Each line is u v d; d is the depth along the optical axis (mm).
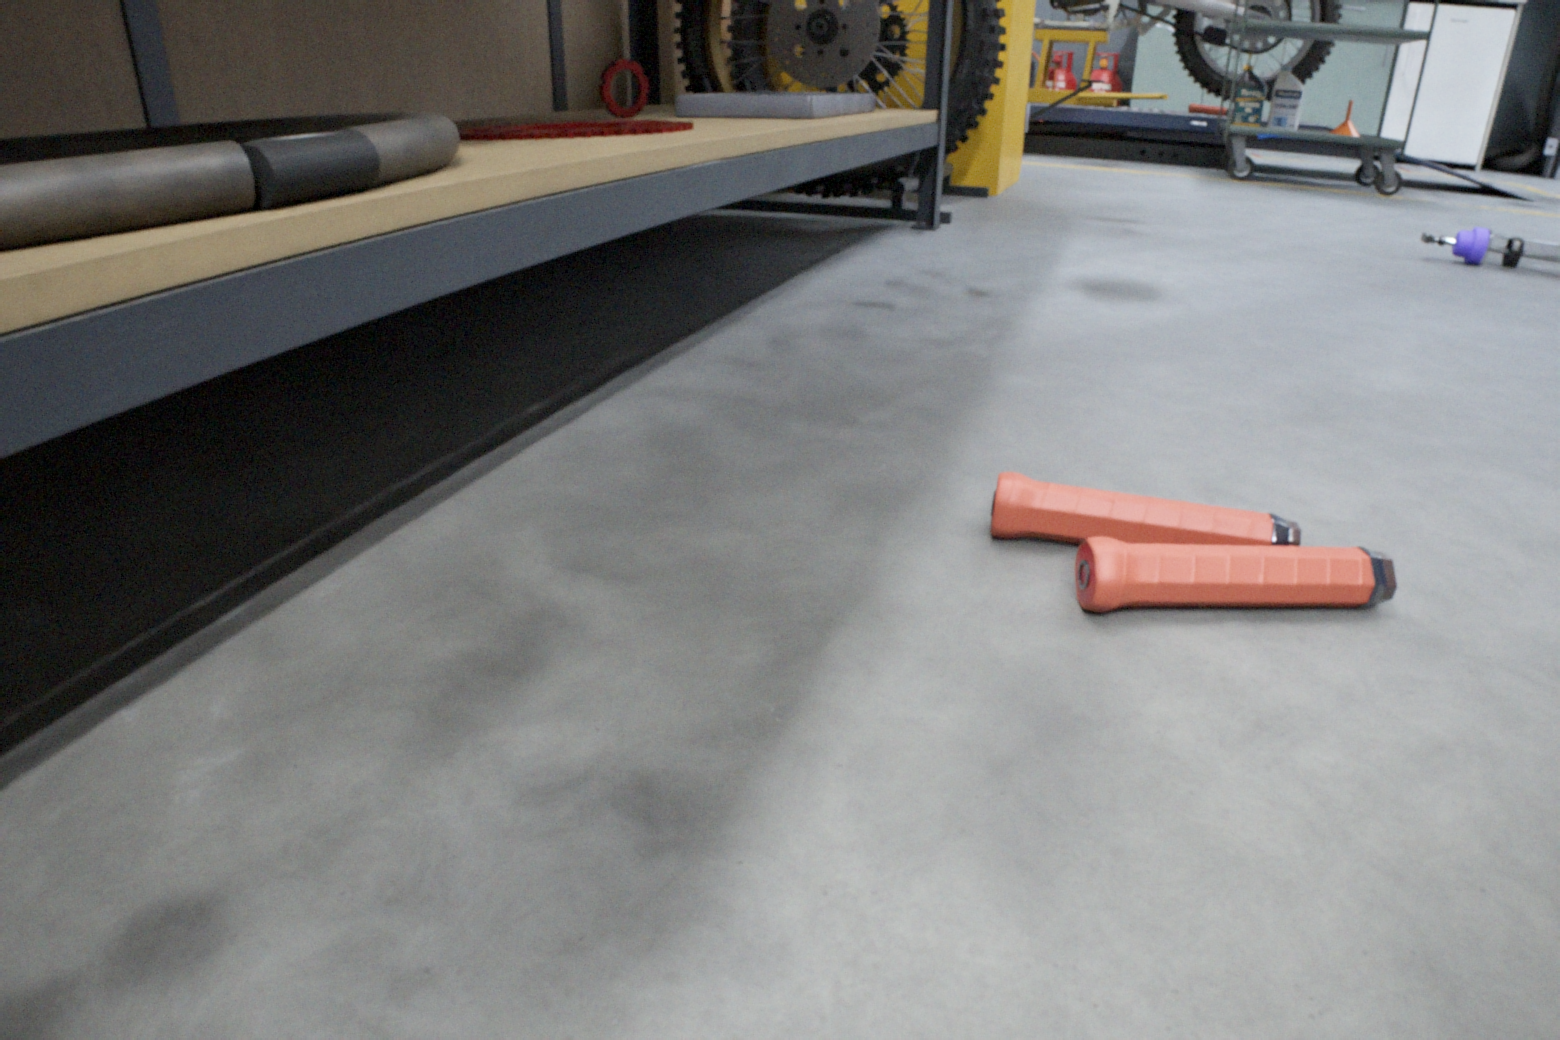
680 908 319
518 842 346
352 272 424
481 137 821
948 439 728
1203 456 703
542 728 408
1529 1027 263
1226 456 704
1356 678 439
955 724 413
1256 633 477
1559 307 1295
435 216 478
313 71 1095
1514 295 1362
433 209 475
